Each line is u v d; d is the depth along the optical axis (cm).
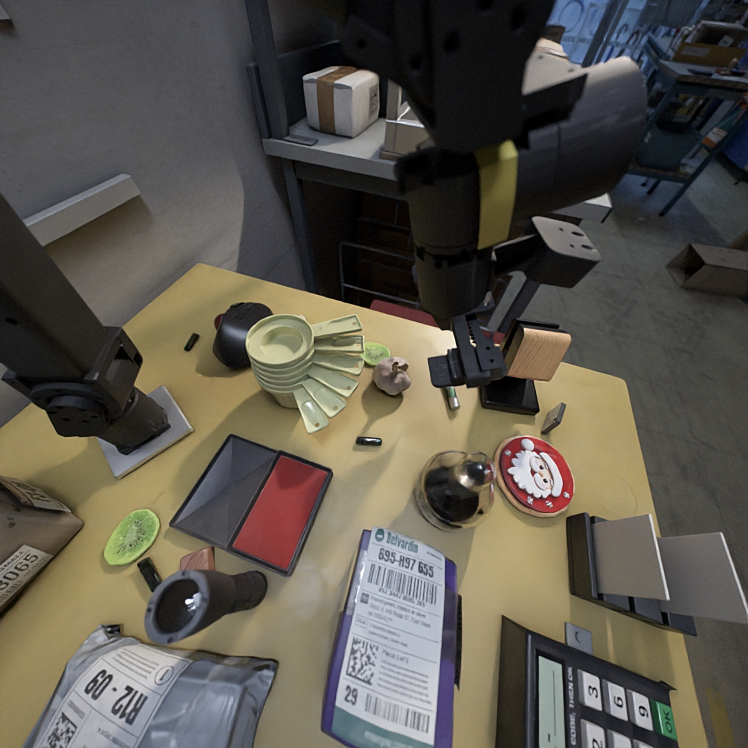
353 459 35.0
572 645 26.0
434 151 16.0
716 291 182.2
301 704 23.3
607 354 147.9
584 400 41.8
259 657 24.7
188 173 50.5
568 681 22.0
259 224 72.0
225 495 31.6
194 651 24.1
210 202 56.5
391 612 21.2
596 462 36.5
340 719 18.2
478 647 25.8
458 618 23.9
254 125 61.5
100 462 33.2
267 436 36.1
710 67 205.6
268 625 25.9
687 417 128.5
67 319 20.6
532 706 20.5
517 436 37.0
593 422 39.8
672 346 153.9
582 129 13.4
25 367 20.9
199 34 45.7
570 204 16.6
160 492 31.7
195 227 54.9
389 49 10.4
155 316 46.6
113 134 38.9
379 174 60.0
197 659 23.0
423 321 77.9
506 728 21.9
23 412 36.1
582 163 14.2
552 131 13.5
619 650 26.2
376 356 43.7
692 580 23.8
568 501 32.4
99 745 19.1
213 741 19.7
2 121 29.8
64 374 22.1
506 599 27.9
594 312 166.4
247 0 47.0
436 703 18.8
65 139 34.6
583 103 13.2
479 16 9.4
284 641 25.3
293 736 22.3
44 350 19.9
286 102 63.7
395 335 47.1
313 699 23.5
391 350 45.3
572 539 30.3
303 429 36.9
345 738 17.7
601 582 26.0
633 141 13.7
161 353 42.5
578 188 15.3
